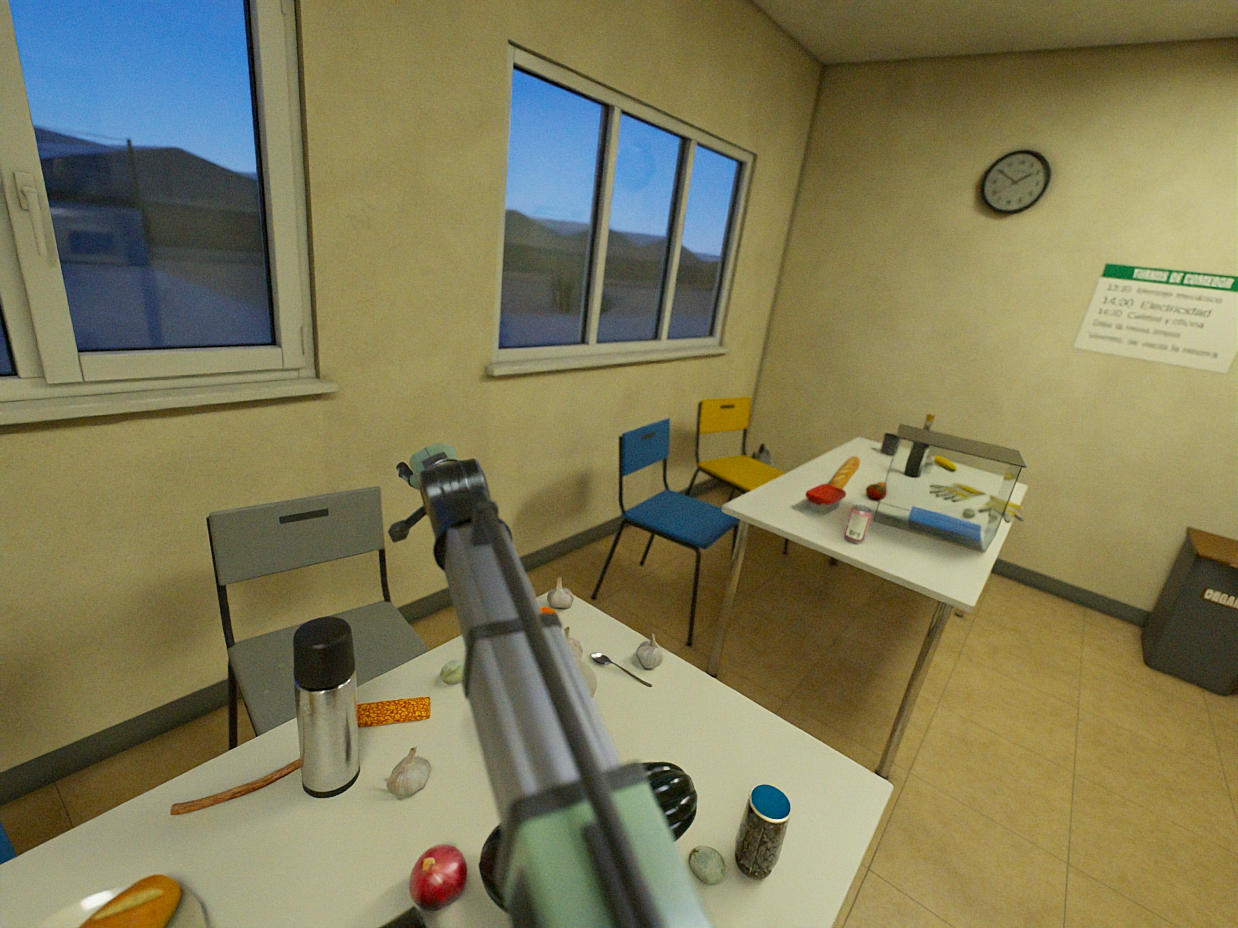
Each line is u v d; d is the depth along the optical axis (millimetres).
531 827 358
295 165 1567
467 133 1892
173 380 1507
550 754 409
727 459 3383
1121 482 3046
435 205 1884
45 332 1280
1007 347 3233
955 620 2934
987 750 2119
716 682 1180
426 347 2022
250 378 1646
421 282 1931
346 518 1600
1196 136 2640
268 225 1567
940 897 1581
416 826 819
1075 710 2396
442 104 1799
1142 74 2705
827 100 3544
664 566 3060
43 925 641
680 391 3421
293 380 1727
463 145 1894
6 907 667
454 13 1741
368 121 1650
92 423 1388
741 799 930
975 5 2554
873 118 3412
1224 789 2091
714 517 2595
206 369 1537
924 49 3097
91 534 1455
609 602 2685
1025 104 2982
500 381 2330
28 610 1406
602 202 2504
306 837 785
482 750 471
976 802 1894
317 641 758
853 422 3830
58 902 678
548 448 2679
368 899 724
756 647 2513
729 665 2377
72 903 679
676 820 793
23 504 1338
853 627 2755
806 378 3964
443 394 2138
